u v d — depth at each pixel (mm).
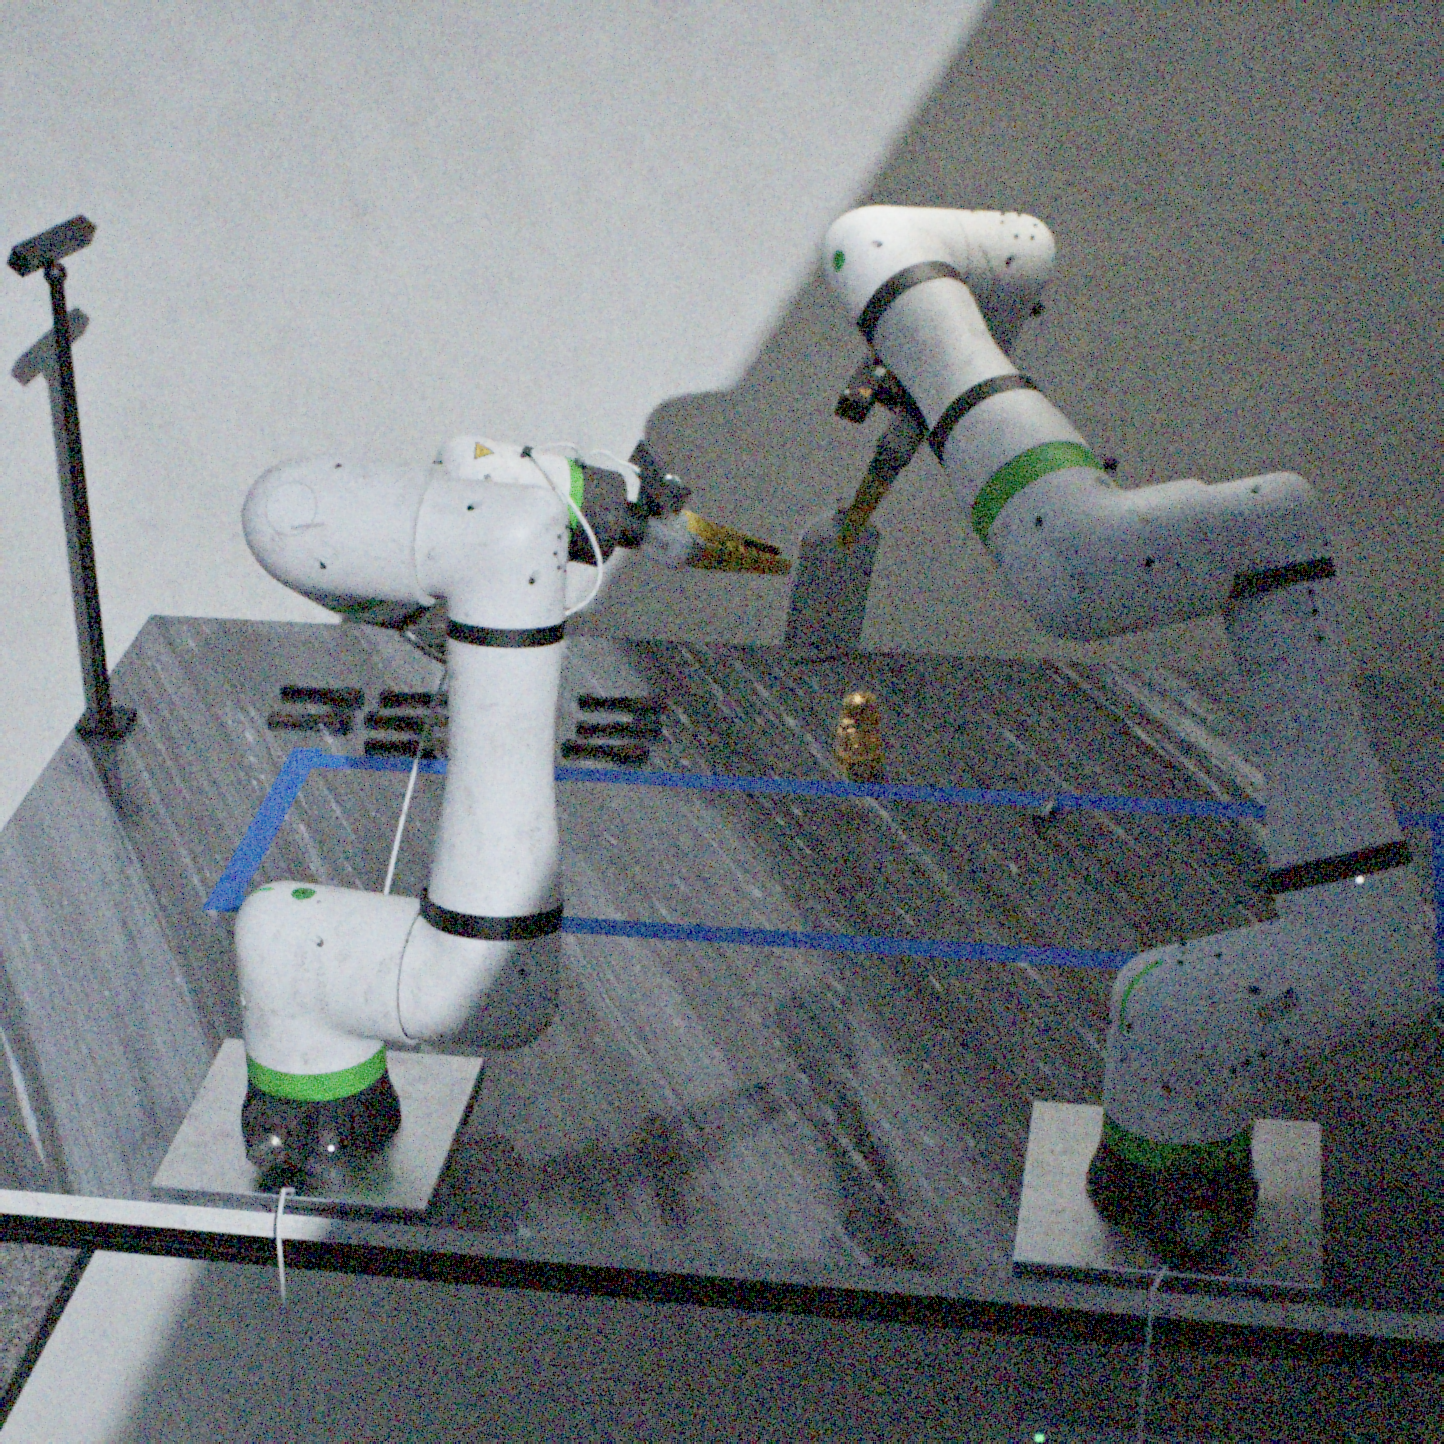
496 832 2927
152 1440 3870
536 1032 3015
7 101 4007
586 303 3995
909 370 3044
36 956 3512
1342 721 2927
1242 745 3794
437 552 2853
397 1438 3852
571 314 4006
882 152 3818
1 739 4517
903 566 4097
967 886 3548
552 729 2929
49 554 4342
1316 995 2888
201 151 3991
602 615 4222
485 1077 3270
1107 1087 2962
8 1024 3397
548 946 2983
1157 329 3865
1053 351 3906
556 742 3880
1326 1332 2920
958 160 3804
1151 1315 2899
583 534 3342
